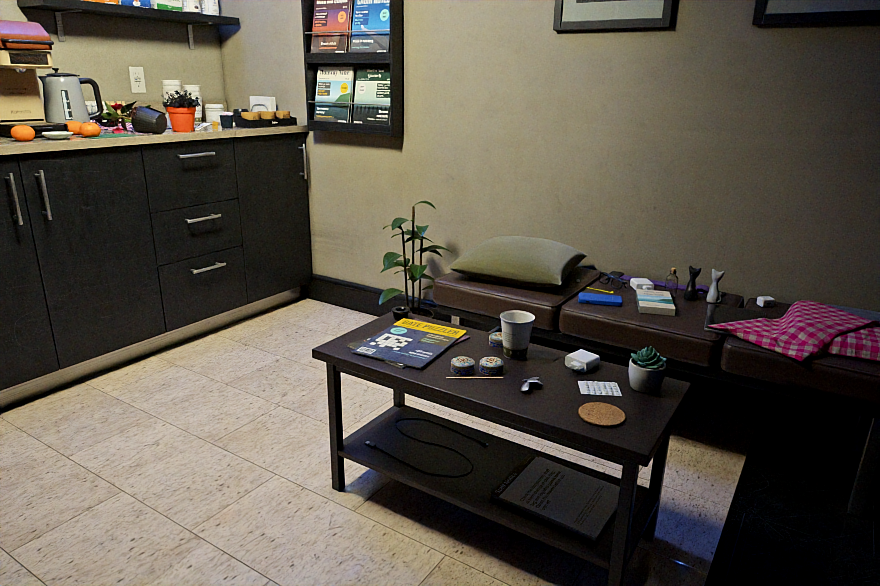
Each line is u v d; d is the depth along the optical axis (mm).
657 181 2264
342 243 3192
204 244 2734
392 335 1753
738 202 2137
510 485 1610
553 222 2528
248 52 3196
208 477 1876
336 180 3101
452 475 1669
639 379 1456
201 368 2577
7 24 2137
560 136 2417
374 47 2694
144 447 2021
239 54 3234
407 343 1702
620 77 2238
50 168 2148
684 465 1974
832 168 1964
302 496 1797
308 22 2862
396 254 2568
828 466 1982
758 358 1735
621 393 1466
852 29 1846
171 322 2669
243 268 2943
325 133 3059
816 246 2045
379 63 2761
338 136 3019
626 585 1498
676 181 2228
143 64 2964
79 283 2306
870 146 1897
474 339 1759
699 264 2261
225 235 2820
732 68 2041
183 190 2597
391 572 1525
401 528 1676
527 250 2232
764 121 2031
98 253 2345
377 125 2772
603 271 2467
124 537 1626
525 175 2540
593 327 1982
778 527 1703
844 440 2131
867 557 1600
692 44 2085
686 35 2088
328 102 2889
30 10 2529
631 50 2194
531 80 2421
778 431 2178
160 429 2126
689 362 1851
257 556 1569
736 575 1535
